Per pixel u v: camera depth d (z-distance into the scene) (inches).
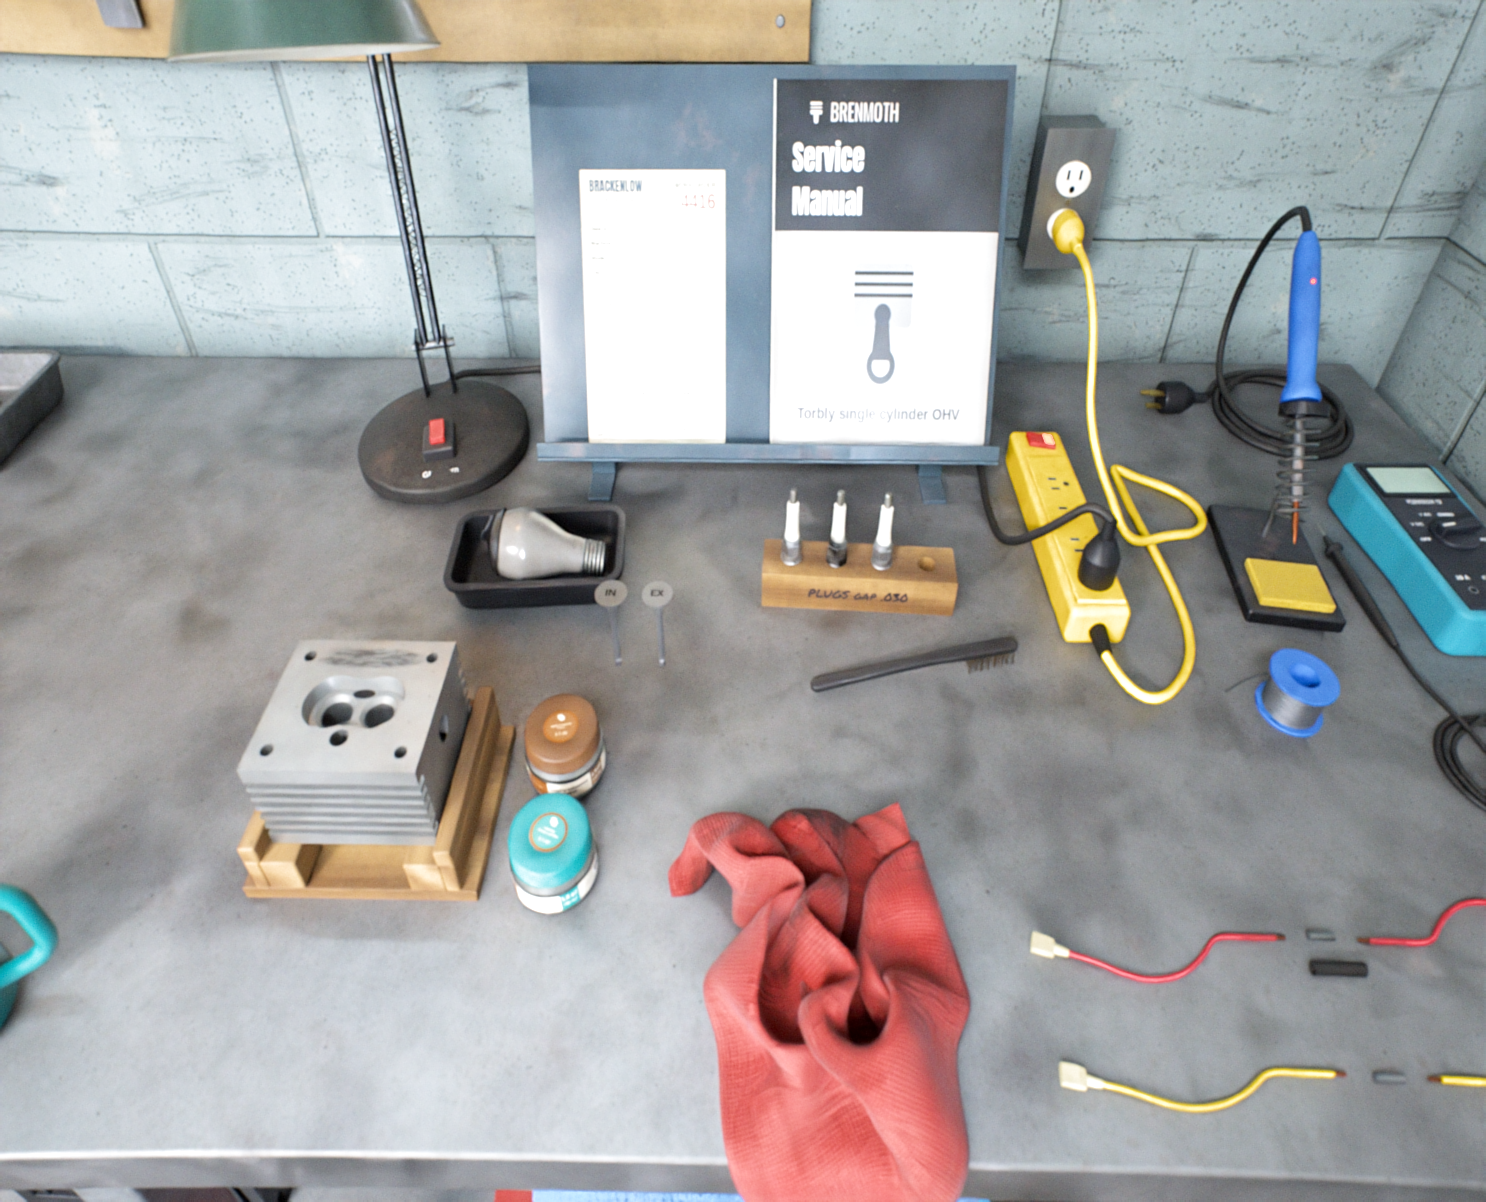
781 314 31.84
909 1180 17.55
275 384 38.81
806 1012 18.32
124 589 29.82
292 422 36.75
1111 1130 18.42
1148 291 38.32
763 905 21.00
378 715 22.18
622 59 32.89
